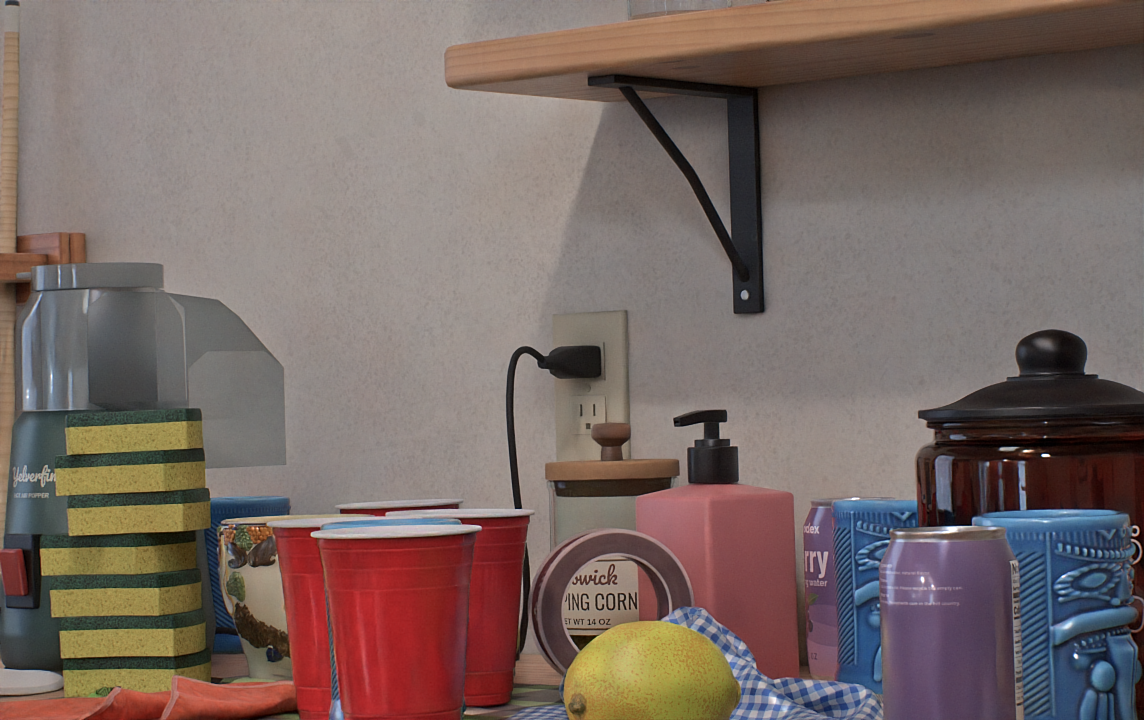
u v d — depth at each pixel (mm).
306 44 2462
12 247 2643
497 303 2328
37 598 2219
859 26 1870
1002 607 1410
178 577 2022
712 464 2012
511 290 2318
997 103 2034
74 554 2044
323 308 2451
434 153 2370
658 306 2225
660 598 1981
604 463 2077
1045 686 1548
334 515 2165
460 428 2354
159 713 1854
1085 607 1545
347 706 1650
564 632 1941
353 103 2427
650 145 2229
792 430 2146
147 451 2010
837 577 1885
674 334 2215
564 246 2284
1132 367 1968
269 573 2067
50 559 2049
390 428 2403
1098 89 1984
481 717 1804
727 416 2184
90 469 2022
